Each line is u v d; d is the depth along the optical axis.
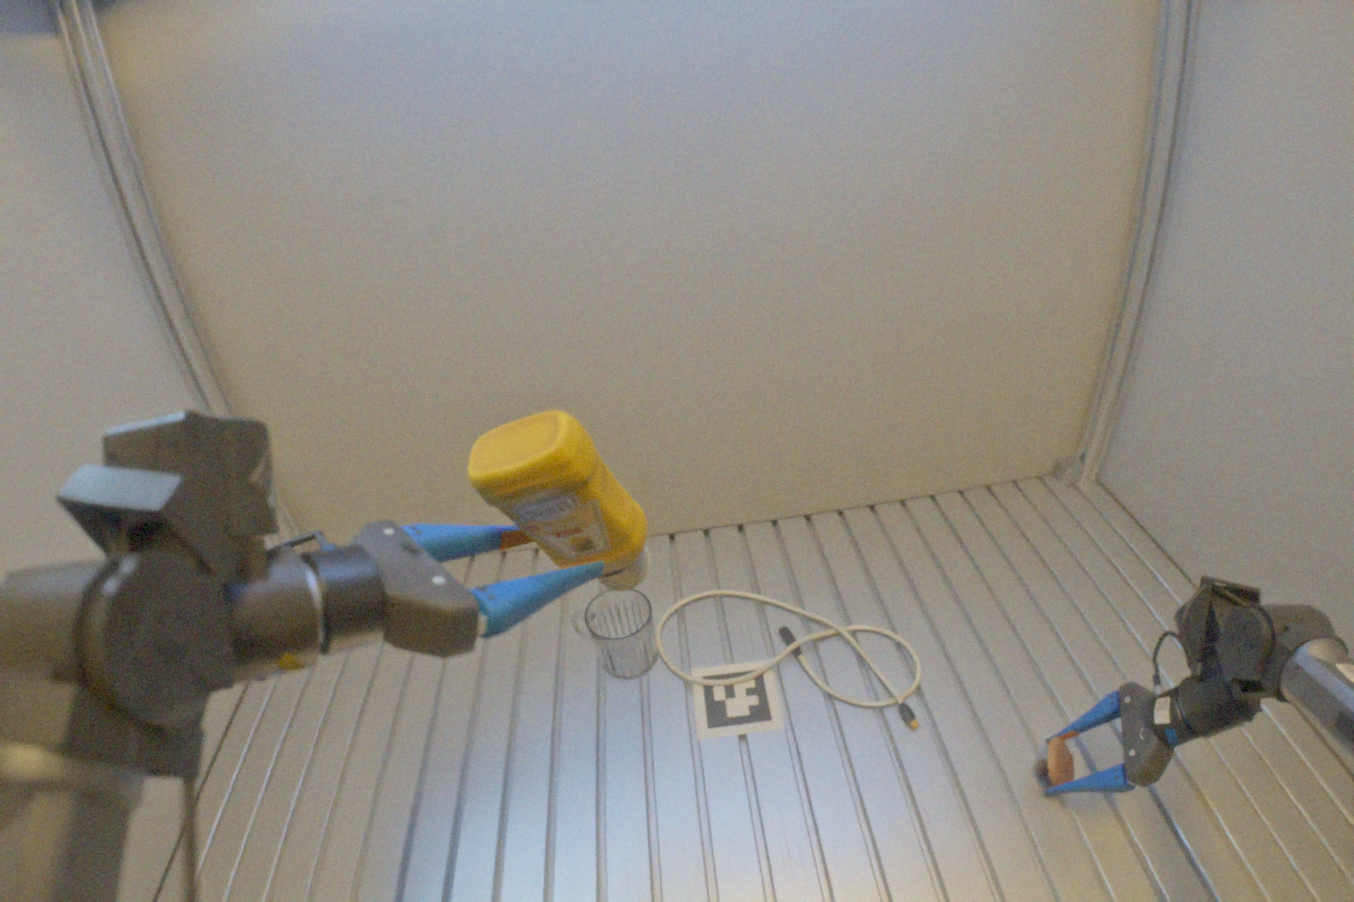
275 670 0.217
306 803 0.551
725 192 0.656
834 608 0.760
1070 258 0.725
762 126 0.618
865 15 0.555
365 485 0.826
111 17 0.447
